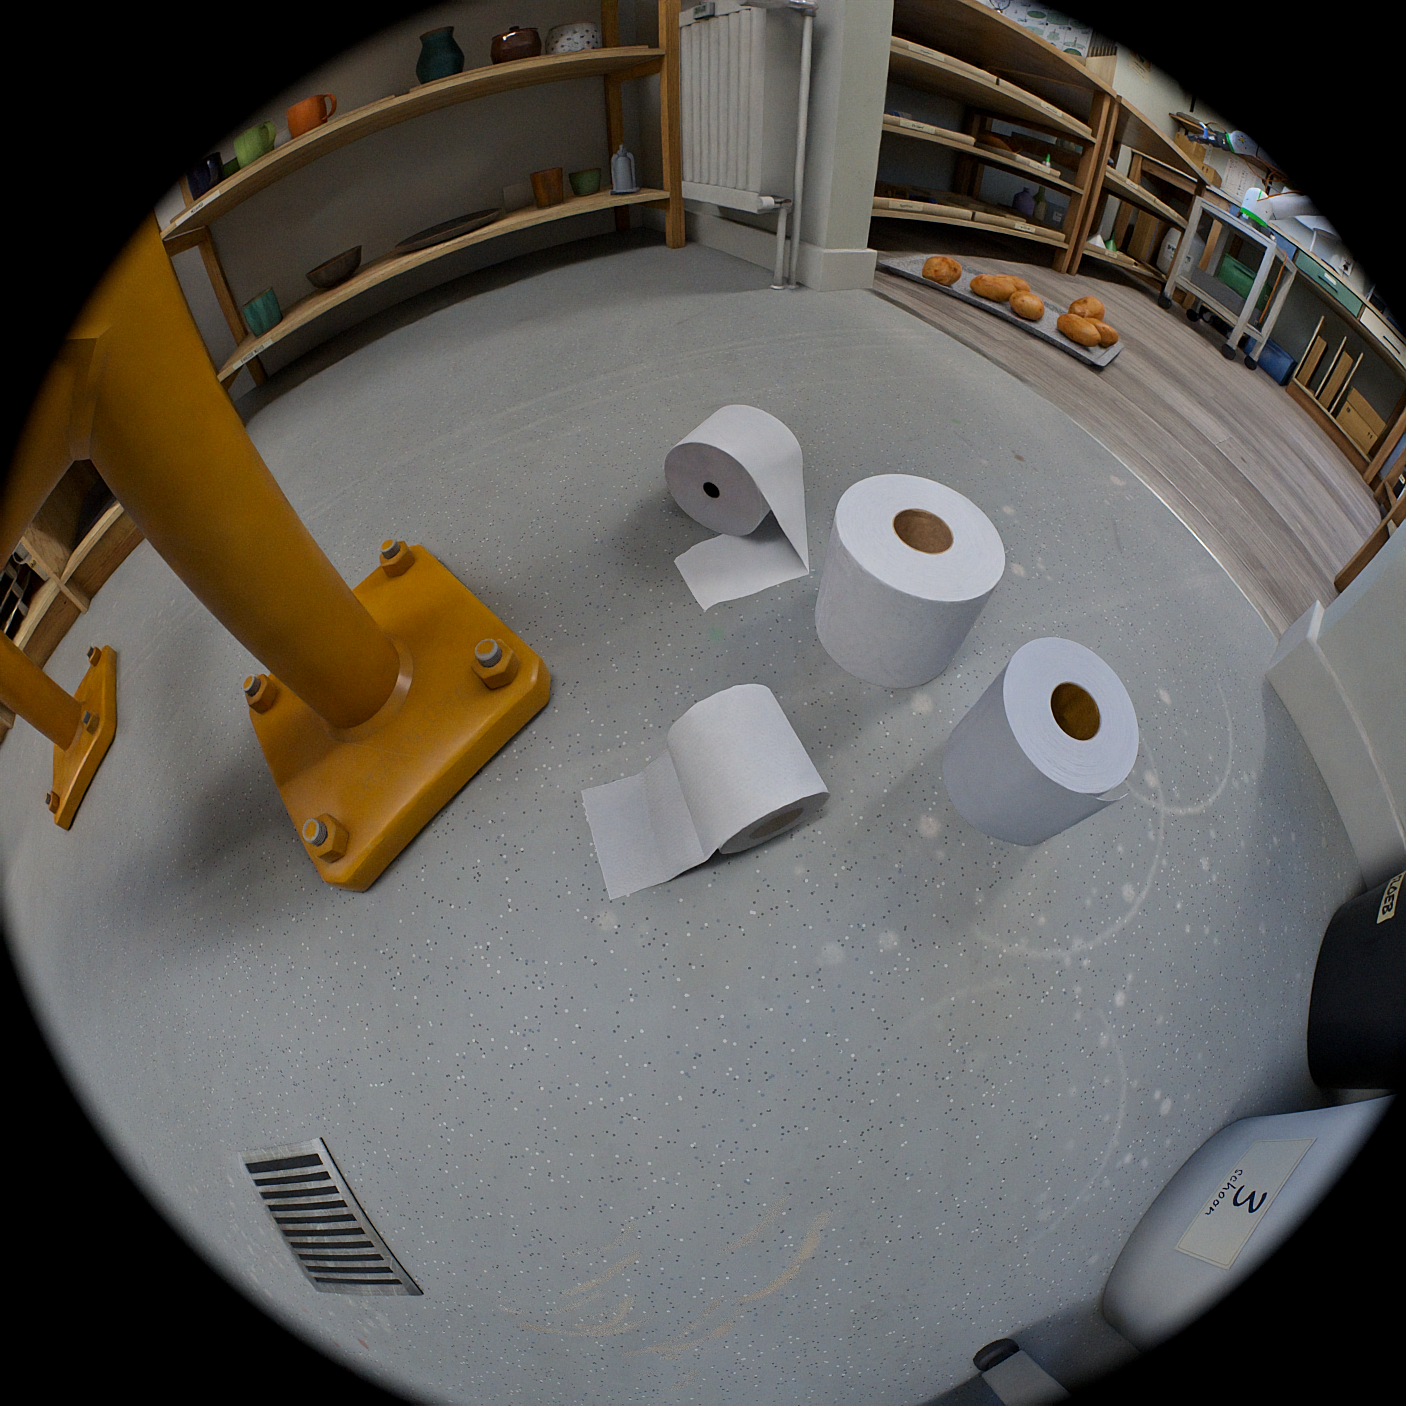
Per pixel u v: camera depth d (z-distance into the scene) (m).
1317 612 0.347
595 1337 0.156
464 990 0.283
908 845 0.333
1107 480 0.531
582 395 0.568
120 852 0.282
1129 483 0.535
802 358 0.614
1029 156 1.095
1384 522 0.341
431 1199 0.204
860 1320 0.169
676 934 0.307
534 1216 0.210
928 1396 0.106
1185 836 0.327
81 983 0.186
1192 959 0.280
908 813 0.343
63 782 0.273
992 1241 0.195
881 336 0.667
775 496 0.398
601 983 0.291
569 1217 0.213
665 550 0.443
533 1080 0.259
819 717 0.374
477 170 0.694
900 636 0.329
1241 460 0.653
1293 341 1.194
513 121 0.606
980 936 0.304
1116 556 0.465
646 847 0.330
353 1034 0.257
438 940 0.296
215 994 0.245
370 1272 0.150
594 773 0.353
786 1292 0.187
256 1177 0.166
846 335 0.661
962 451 0.527
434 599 0.381
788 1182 0.232
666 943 0.304
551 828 0.335
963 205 0.980
